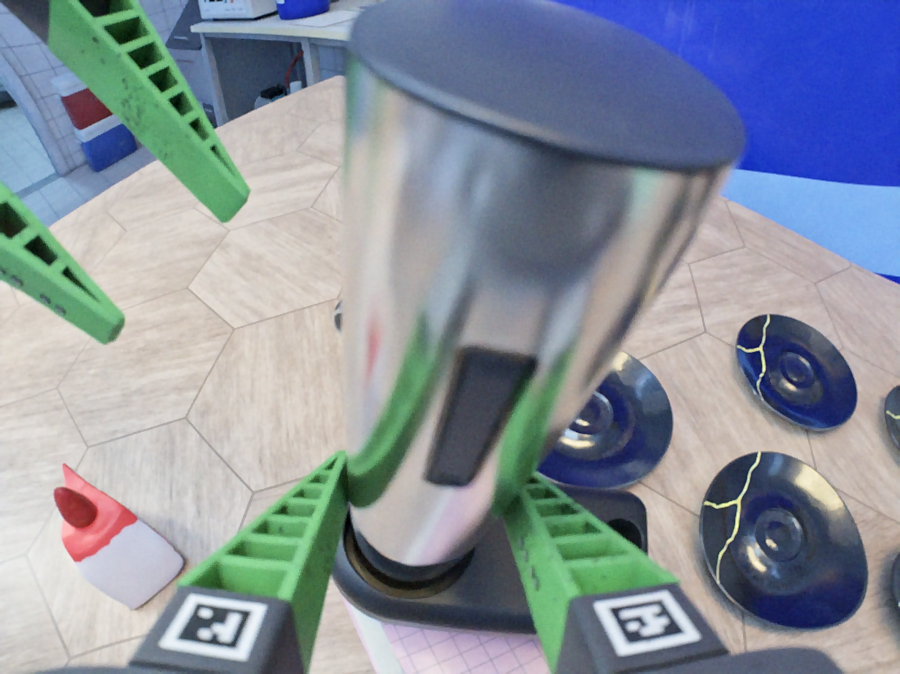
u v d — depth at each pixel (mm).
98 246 621
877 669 258
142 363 466
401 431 89
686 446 391
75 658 271
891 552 306
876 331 474
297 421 420
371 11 55
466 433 82
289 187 687
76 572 312
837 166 613
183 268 570
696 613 77
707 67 671
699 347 466
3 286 573
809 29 538
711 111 51
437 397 75
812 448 377
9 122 4076
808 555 303
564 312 57
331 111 882
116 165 2917
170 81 137
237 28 1738
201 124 140
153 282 555
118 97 131
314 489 141
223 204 151
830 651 265
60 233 660
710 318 493
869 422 389
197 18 2219
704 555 308
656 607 80
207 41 2018
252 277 552
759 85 629
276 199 666
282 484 378
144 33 131
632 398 418
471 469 93
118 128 2840
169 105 131
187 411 426
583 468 374
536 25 55
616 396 420
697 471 374
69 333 500
